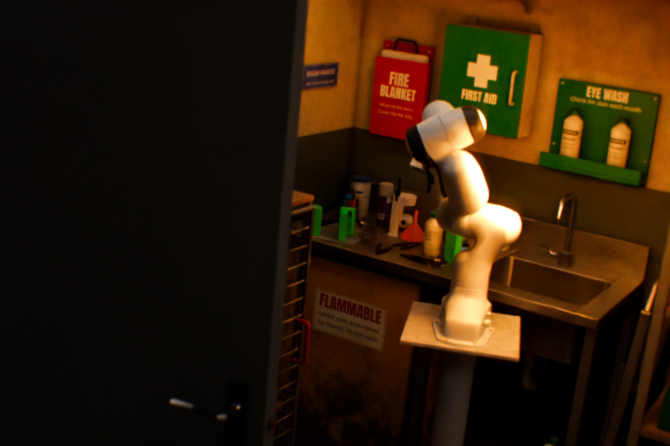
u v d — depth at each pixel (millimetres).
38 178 1972
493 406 3762
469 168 2553
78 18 1838
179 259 1839
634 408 2975
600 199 3375
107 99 1843
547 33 3368
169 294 1868
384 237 3552
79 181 1920
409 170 3773
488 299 3102
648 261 3320
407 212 3789
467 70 3410
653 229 3290
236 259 1776
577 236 3425
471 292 2801
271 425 1833
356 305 3420
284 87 1654
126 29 1788
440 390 2922
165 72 1766
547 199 3484
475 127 2543
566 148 3315
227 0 1672
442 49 3600
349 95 3798
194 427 1909
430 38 3619
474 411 3813
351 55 3744
